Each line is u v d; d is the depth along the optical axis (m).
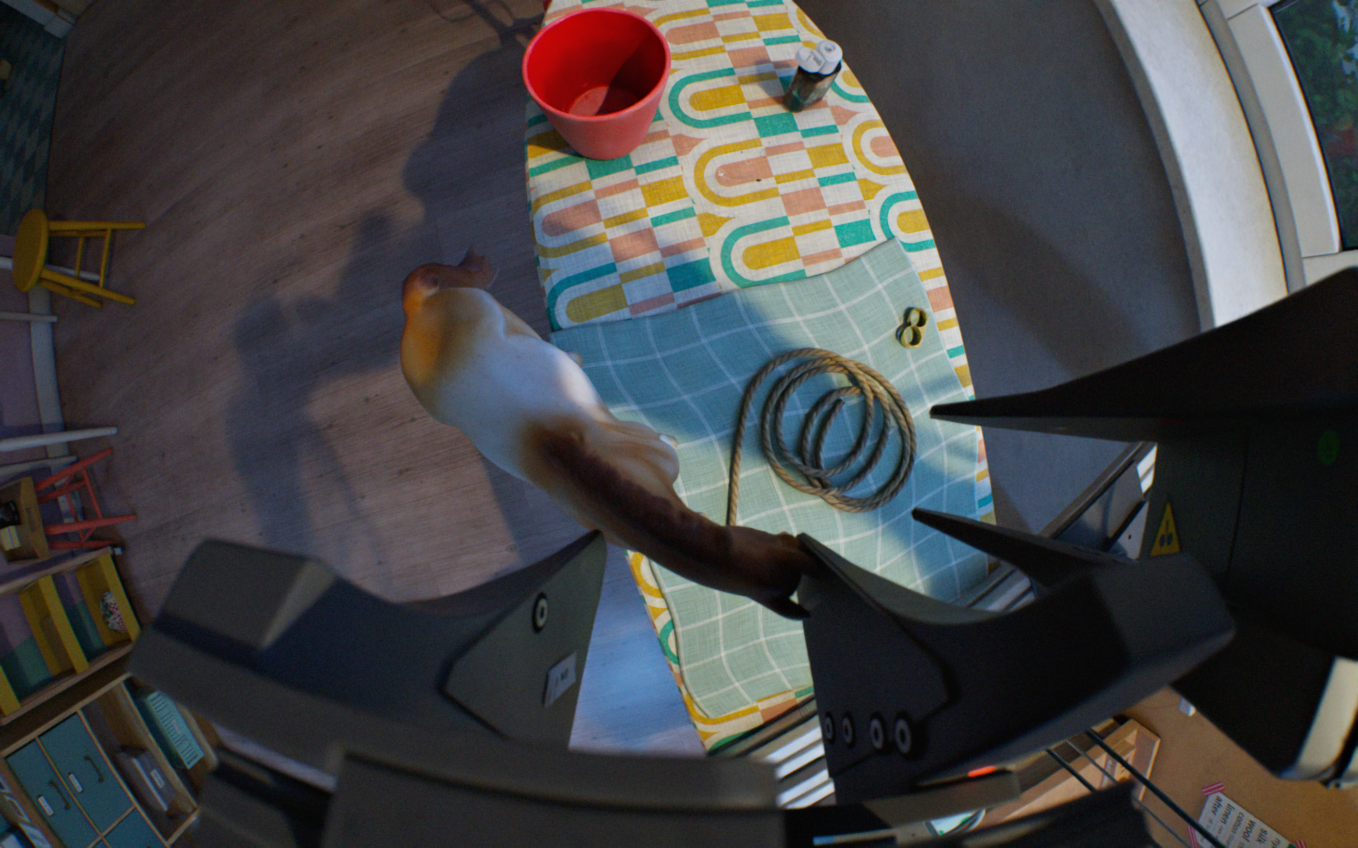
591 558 0.128
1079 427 0.107
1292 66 0.242
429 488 1.259
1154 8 0.316
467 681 0.059
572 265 0.389
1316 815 0.197
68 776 0.500
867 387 0.408
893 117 0.918
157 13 0.865
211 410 1.146
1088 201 0.531
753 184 0.396
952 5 0.598
